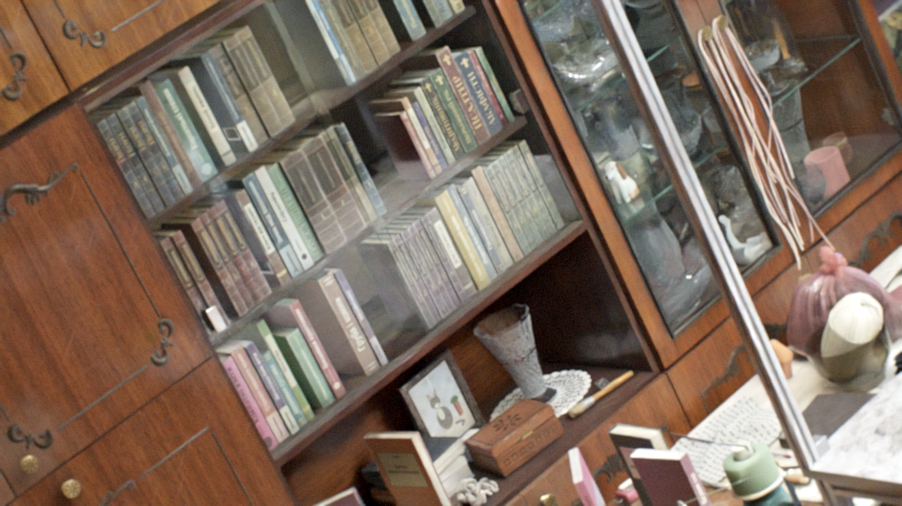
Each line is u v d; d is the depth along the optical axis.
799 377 4.447
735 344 4.589
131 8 3.744
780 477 3.892
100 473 3.712
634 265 4.420
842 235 4.776
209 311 3.839
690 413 4.516
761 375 3.540
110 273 3.719
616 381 4.480
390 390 4.557
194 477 3.821
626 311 4.433
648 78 3.362
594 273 4.441
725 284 3.474
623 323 4.463
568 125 4.314
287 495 3.935
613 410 4.416
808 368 4.466
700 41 4.506
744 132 4.598
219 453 3.850
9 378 3.611
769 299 4.647
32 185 3.628
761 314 4.633
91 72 3.700
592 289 4.480
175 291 3.794
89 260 3.696
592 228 4.378
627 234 4.398
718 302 4.559
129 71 3.757
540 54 4.269
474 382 4.687
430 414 4.524
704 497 3.928
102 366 3.712
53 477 3.660
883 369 4.311
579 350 4.653
